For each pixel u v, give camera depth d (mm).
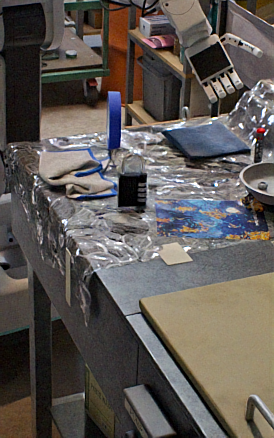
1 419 2597
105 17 4454
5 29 2313
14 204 2047
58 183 1808
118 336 1498
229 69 1947
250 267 1597
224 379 1293
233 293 1486
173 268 1584
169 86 4096
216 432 1226
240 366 1320
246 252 1641
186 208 1774
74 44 4842
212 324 1408
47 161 1907
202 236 1681
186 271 1577
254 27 2400
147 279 1550
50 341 2211
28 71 2421
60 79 4505
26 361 2832
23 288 2523
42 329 2185
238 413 1231
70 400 2344
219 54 1944
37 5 2356
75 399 2348
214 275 1570
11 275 2850
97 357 1626
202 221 1730
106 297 1526
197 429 1240
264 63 2370
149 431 1305
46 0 2343
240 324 1411
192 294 1479
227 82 1928
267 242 1675
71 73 4514
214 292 1487
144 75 4276
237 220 1738
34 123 2509
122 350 1489
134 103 4405
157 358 1362
